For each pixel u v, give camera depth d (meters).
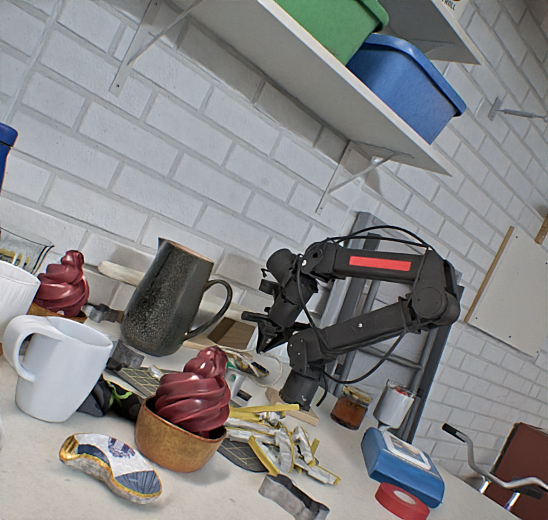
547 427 3.380
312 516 0.688
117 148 1.204
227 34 1.221
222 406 0.683
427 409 2.405
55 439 0.621
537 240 2.492
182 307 1.087
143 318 1.076
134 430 0.738
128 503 0.565
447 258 2.124
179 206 1.343
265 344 1.285
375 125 1.368
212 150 1.349
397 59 1.276
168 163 1.289
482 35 1.828
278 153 1.474
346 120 1.441
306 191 1.577
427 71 1.306
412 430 2.060
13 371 0.742
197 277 1.093
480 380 2.627
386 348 1.904
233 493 0.693
